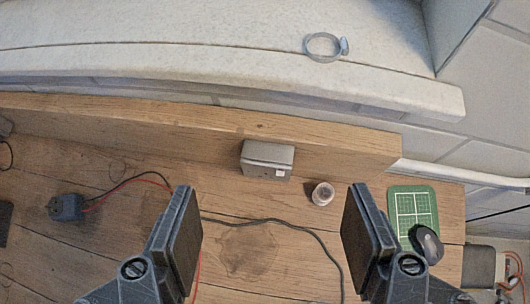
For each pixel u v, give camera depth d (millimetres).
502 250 1359
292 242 580
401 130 435
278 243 581
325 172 561
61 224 602
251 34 317
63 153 662
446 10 264
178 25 327
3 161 664
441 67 283
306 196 610
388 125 429
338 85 291
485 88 282
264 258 572
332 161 494
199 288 556
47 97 485
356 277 101
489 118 337
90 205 616
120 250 582
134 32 328
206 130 454
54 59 324
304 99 405
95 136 586
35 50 334
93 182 634
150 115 458
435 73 295
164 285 84
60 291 551
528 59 215
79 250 583
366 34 314
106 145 643
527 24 178
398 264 81
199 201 614
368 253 90
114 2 352
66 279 560
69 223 603
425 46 308
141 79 416
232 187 621
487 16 191
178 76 314
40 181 639
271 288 552
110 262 574
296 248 576
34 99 486
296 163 538
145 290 73
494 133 369
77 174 642
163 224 94
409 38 312
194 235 115
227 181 626
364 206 101
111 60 315
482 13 196
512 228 1069
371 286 90
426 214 583
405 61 301
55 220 569
